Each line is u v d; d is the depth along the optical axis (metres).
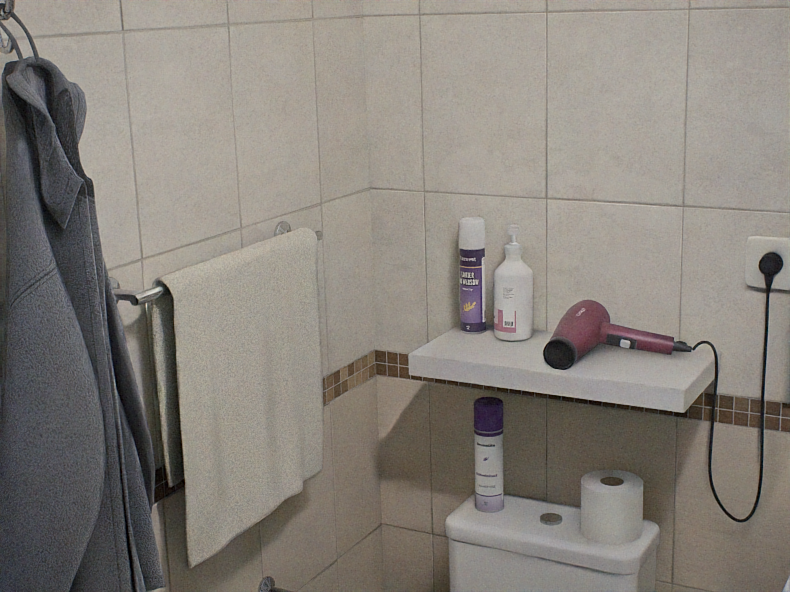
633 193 2.125
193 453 1.808
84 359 1.505
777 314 2.054
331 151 2.243
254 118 2.018
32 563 1.517
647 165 2.101
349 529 2.439
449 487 2.457
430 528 2.504
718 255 2.079
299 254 2.025
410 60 2.273
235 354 1.885
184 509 1.949
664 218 2.109
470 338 2.234
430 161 2.303
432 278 2.361
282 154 2.101
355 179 2.330
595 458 2.283
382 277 2.416
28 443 1.491
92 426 1.513
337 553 2.408
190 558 1.833
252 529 2.129
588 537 2.167
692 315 2.126
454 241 2.319
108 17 1.689
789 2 1.927
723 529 2.193
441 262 2.343
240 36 1.963
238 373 1.896
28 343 1.476
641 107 2.082
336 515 2.388
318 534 2.333
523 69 2.170
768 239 2.018
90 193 1.474
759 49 1.966
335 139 2.252
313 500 2.304
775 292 2.047
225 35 1.928
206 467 1.837
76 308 1.518
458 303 2.347
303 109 2.147
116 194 1.738
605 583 2.128
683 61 2.029
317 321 2.098
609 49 2.085
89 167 1.684
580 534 2.188
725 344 2.110
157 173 1.813
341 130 2.268
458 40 2.217
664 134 2.074
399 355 2.440
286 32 2.077
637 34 2.056
